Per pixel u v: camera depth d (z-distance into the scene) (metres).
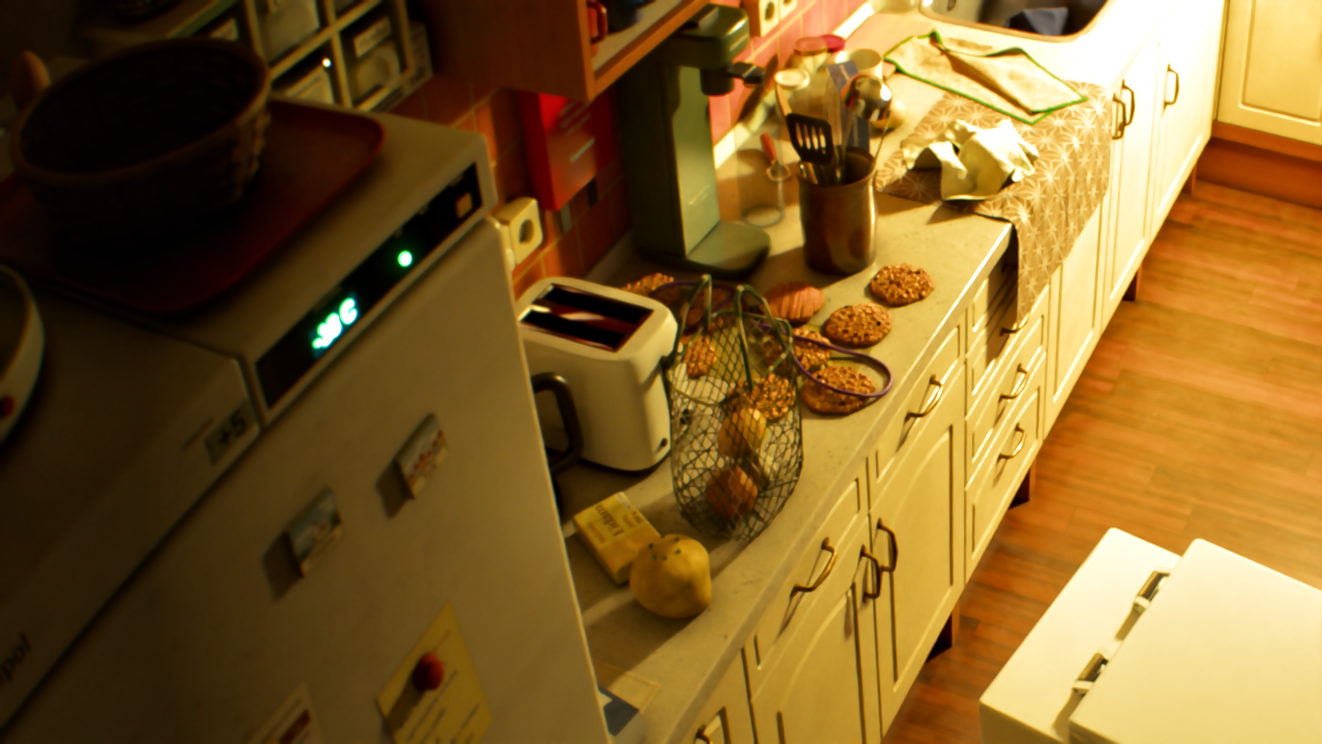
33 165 0.942
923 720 2.942
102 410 0.818
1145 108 3.479
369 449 1.009
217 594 0.878
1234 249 4.185
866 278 2.500
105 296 0.882
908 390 2.338
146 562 0.819
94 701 0.777
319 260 0.937
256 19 1.374
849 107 2.328
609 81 1.863
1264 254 4.175
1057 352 3.253
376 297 0.982
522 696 1.293
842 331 2.373
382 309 0.993
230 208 0.969
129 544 0.793
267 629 0.936
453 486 1.123
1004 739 2.345
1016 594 3.199
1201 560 2.483
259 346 0.876
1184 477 3.489
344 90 1.545
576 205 2.353
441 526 1.119
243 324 0.884
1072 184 2.884
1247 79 4.191
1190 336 3.882
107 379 0.840
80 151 1.005
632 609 1.941
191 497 0.842
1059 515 3.379
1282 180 4.352
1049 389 3.258
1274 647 2.351
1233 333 3.900
